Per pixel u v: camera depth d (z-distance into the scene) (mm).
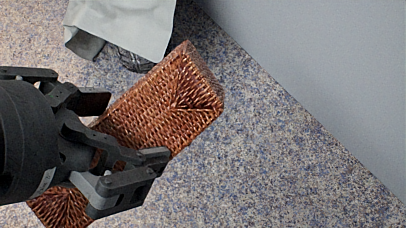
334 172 899
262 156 916
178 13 1025
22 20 1041
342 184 891
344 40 737
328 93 851
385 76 714
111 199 442
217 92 530
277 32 861
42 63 1005
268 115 941
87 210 441
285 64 902
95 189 437
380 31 669
